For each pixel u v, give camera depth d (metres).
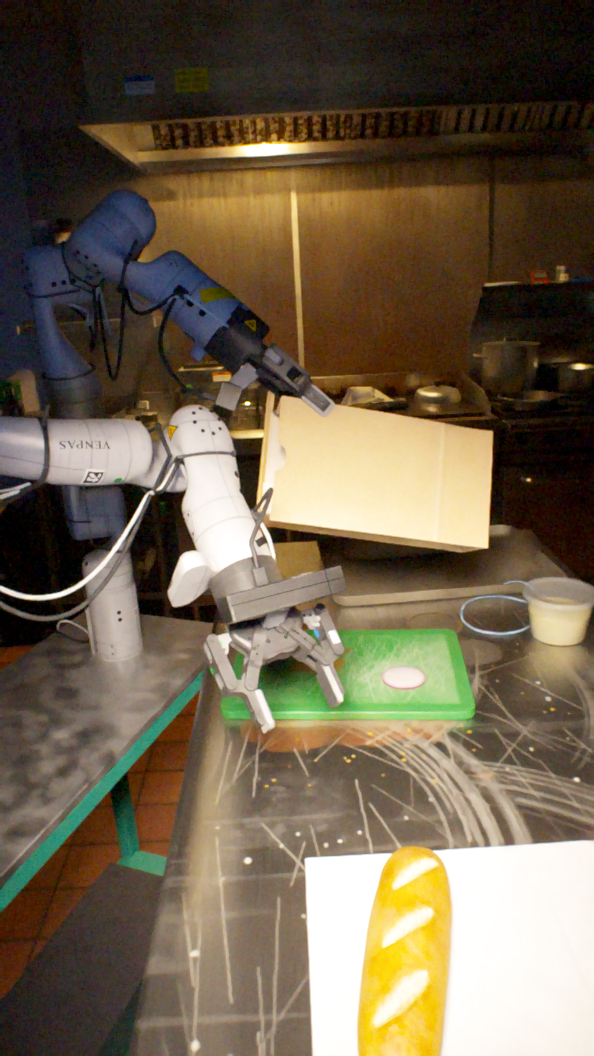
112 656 1.376
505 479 2.991
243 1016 0.600
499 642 1.192
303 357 3.538
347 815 0.826
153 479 0.807
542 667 1.110
